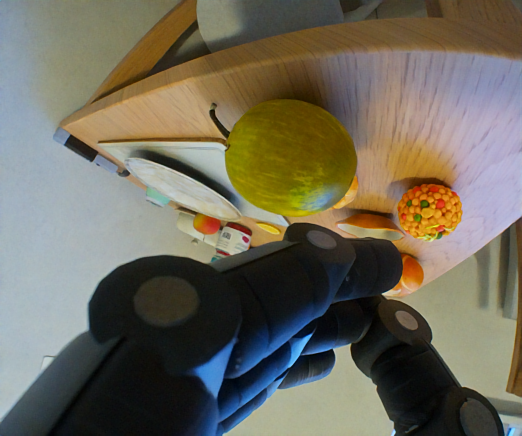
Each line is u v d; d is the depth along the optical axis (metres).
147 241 0.677
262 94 0.131
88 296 0.536
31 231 0.402
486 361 0.527
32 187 0.393
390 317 0.060
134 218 0.628
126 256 0.623
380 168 0.152
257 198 0.114
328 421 0.676
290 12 0.317
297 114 0.098
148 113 0.199
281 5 0.310
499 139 0.083
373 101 0.104
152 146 0.258
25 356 0.387
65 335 0.482
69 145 0.360
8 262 0.362
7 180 0.345
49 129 0.400
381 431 0.585
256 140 0.101
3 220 0.348
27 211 0.390
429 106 0.091
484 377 0.507
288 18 0.329
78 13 0.367
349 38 0.087
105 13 0.418
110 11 0.426
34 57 0.328
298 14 0.316
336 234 0.052
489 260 0.653
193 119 0.184
